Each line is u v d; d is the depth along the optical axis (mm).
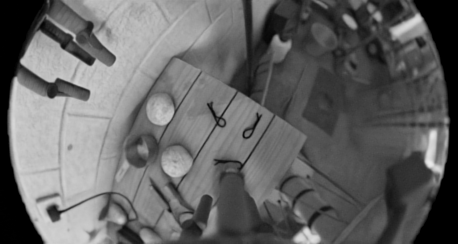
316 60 1068
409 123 339
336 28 987
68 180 123
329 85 1046
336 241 140
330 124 1032
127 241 231
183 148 276
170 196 263
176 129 294
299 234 749
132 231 285
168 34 243
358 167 989
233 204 50
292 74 1077
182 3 205
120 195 281
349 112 1026
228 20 421
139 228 290
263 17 740
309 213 364
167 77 301
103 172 249
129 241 235
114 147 269
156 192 275
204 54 451
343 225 220
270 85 1084
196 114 293
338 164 1013
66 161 118
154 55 249
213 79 294
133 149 280
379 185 931
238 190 62
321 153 1032
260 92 768
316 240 685
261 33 986
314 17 1085
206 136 290
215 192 284
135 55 201
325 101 1031
